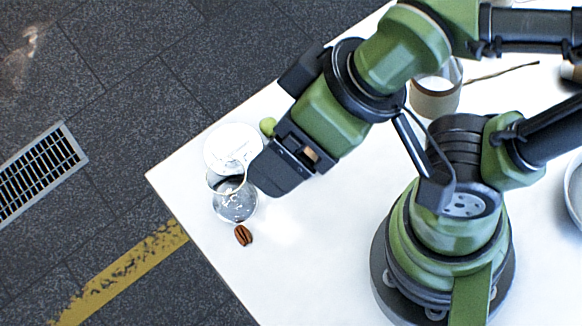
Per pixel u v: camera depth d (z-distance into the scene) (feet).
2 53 7.884
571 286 2.958
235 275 3.095
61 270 6.664
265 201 3.232
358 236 3.130
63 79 7.622
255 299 3.044
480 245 2.422
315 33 7.599
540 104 3.342
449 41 1.622
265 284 3.069
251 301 3.041
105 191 6.988
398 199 2.733
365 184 3.231
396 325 2.934
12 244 6.818
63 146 7.660
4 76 7.730
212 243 3.165
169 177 3.318
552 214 3.104
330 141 1.796
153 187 3.306
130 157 7.128
